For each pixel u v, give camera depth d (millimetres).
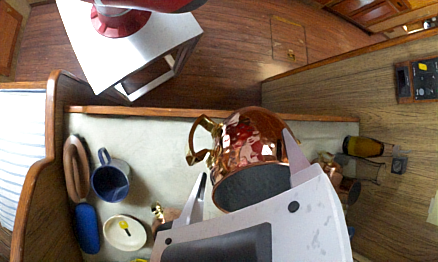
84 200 429
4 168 352
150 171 468
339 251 54
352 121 572
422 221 249
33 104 421
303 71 995
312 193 86
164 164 476
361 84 618
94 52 553
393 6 1078
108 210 442
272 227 88
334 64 765
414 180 338
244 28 1452
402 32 1624
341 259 50
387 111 492
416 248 222
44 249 238
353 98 663
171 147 480
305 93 983
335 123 592
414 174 344
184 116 455
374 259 389
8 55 909
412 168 358
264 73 1478
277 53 1508
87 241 388
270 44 1496
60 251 301
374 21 1495
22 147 382
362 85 613
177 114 449
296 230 77
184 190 485
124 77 586
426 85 307
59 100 400
